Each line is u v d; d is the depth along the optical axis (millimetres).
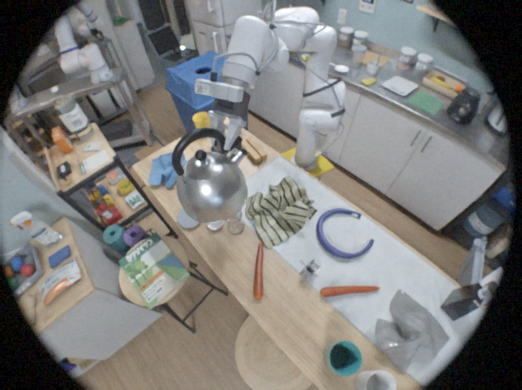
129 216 1339
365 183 1996
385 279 632
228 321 1417
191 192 500
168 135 2528
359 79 1465
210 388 1195
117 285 1044
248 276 664
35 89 2196
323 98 844
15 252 892
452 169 1259
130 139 2315
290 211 702
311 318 588
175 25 4022
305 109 896
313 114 882
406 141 1405
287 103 2054
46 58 2090
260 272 647
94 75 1761
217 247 722
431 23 1274
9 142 709
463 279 1158
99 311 908
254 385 701
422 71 1527
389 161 1597
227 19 2034
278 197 730
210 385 1206
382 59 1638
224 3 1909
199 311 1460
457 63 1305
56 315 736
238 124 466
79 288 800
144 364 1274
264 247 714
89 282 814
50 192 896
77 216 1060
